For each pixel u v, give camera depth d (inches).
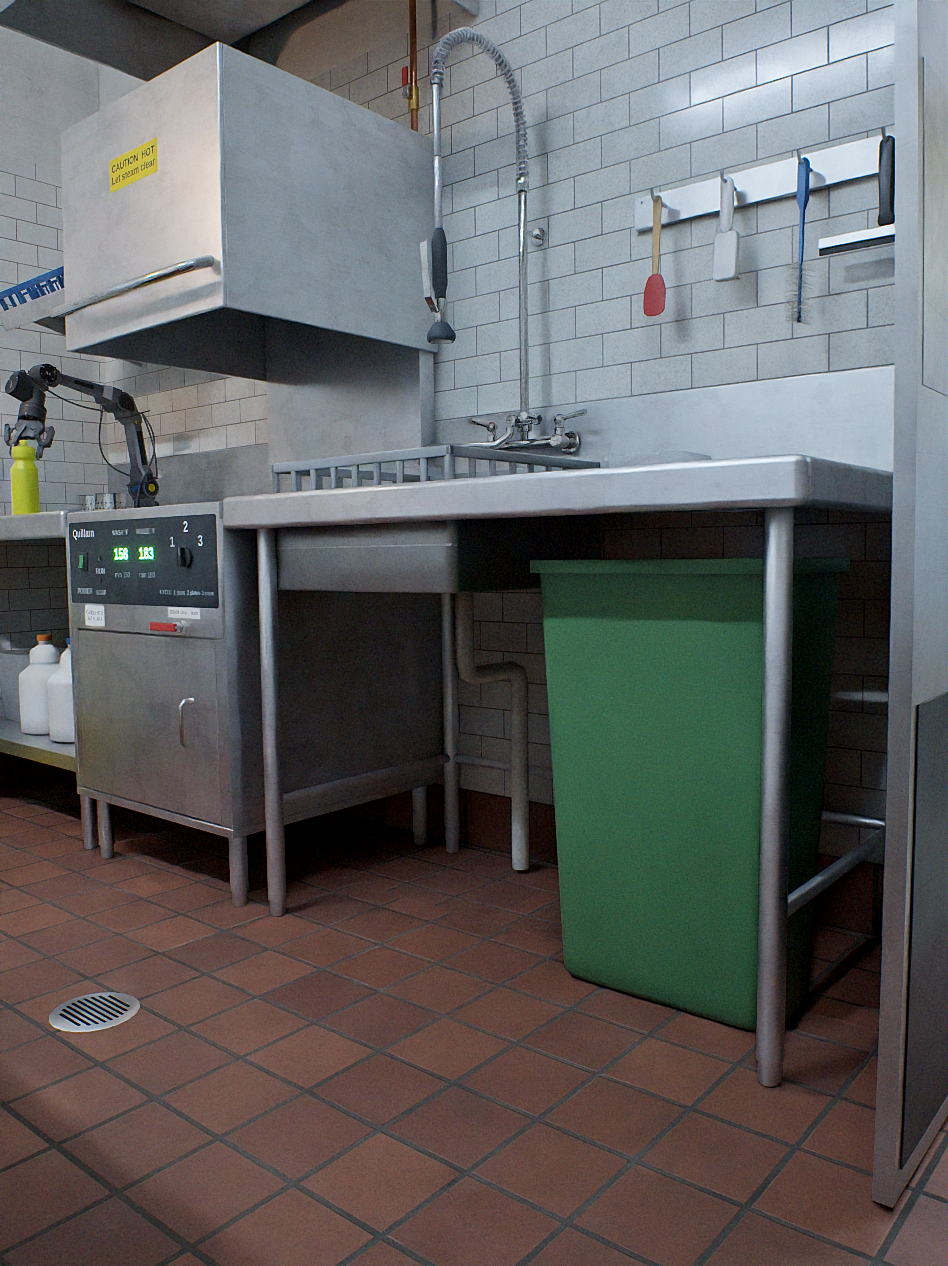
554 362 92.48
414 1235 43.43
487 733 100.76
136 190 87.05
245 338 112.63
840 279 75.08
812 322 73.93
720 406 81.24
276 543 81.45
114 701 93.61
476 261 97.58
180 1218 44.62
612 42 86.15
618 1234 43.29
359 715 93.74
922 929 44.69
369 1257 42.03
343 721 92.18
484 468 97.60
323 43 109.36
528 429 91.30
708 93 80.79
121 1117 52.95
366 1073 57.55
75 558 96.44
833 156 74.01
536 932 78.97
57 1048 60.58
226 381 124.38
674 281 84.03
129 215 87.99
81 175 92.83
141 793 91.66
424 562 71.01
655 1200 45.59
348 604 92.09
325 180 87.86
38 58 132.30
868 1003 65.27
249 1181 47.38
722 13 79.47
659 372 85.56
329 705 90.75
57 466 137.44
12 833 109.06
